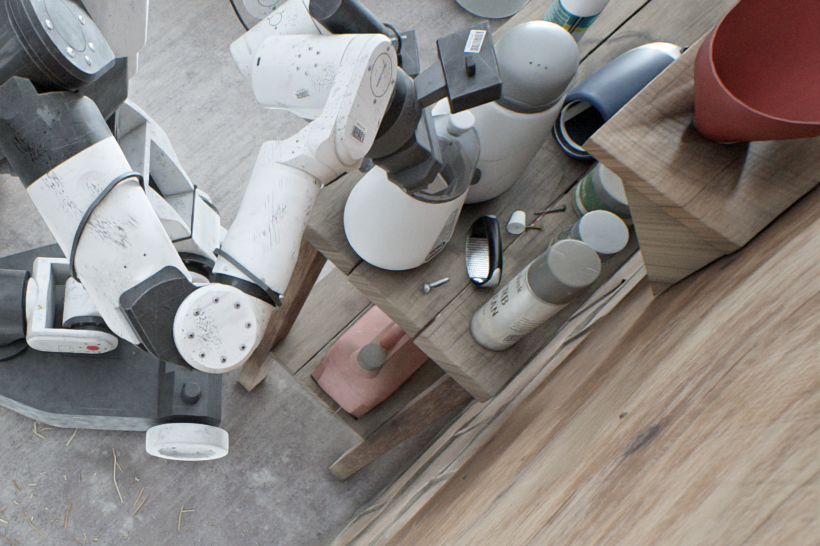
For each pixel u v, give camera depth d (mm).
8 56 555
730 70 702
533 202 1061
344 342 1394
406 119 701
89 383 1679
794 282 500
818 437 314
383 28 673
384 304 1028
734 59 697
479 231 1033
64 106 576
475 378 981
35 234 1980
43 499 1769
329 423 1831
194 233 1212
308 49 634
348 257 1033
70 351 1613
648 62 989
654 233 734
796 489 292
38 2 545
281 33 812
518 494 582
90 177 589
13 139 586
